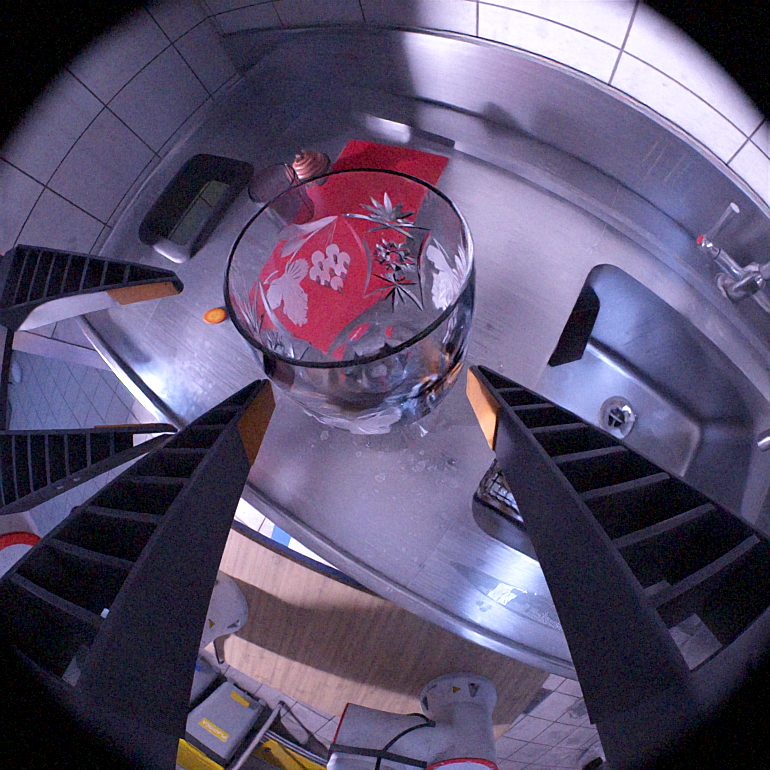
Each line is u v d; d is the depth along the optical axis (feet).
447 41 1.000
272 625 1.742
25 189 0.900
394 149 1.450
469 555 1.214
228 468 0.247
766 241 0.790
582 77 0.868
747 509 1.085
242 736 2.931
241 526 1.945
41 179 0.978
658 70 0.594
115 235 1.726
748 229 0.847
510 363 1.277
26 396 5.660
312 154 1.294
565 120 1.142
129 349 1.561
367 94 1.553
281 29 1.175
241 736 2.916
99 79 0.854
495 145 1.397
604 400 2.022
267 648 1.727
